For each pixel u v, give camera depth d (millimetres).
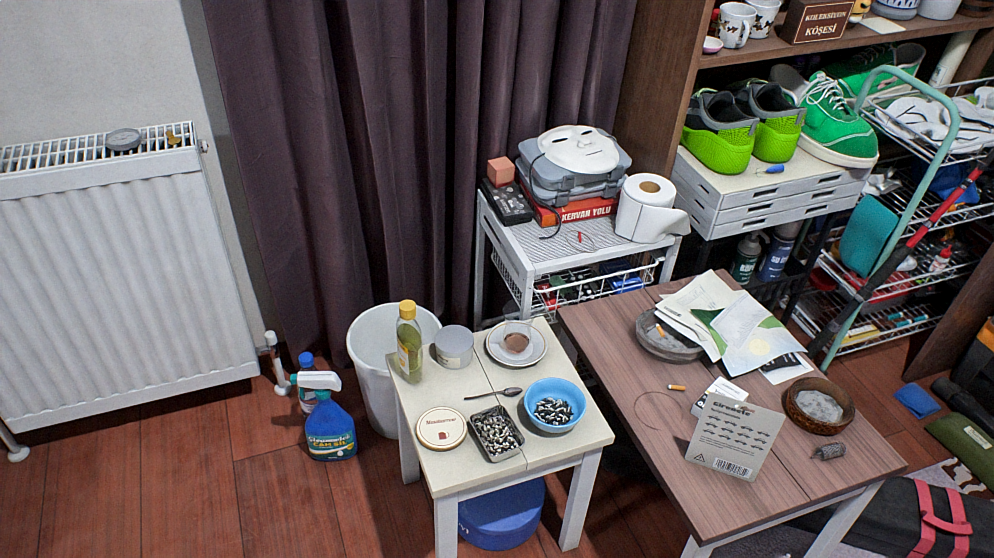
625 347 1296
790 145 1374
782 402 1210
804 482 1092
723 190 1329
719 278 1425
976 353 1722
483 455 1131
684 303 1345
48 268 1244
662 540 1461
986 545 1355
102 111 1232
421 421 1161
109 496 1489
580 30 1334
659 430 1157
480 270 1615
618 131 1584
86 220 1206
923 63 1700
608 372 1249
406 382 1237
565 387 1198
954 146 1391
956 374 1792
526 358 1281
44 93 1180
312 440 1516
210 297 1407
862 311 2001
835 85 1420
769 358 1264
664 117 1399
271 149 1367
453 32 1345
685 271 1694
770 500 1066
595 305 1379
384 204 1437
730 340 1290
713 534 1021
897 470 1120
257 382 1730
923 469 1606
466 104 1350
